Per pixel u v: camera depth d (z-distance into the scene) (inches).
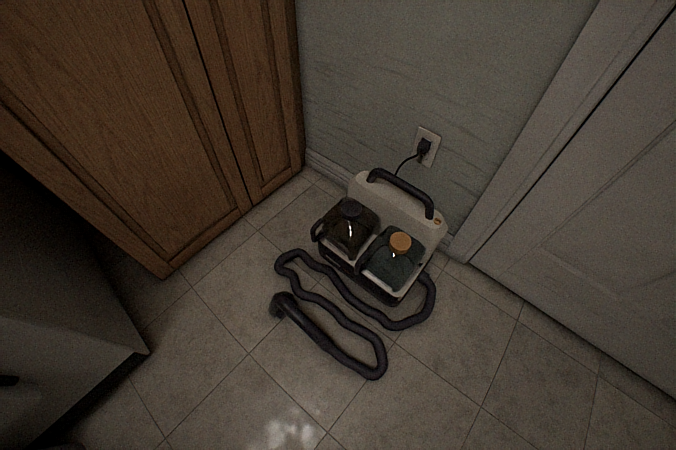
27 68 12.88
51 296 17.68
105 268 32.90
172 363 26.41
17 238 18.61
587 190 18.94
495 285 33.33
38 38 12.59
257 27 24.01
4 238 17.09
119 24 15.44
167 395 24.40
